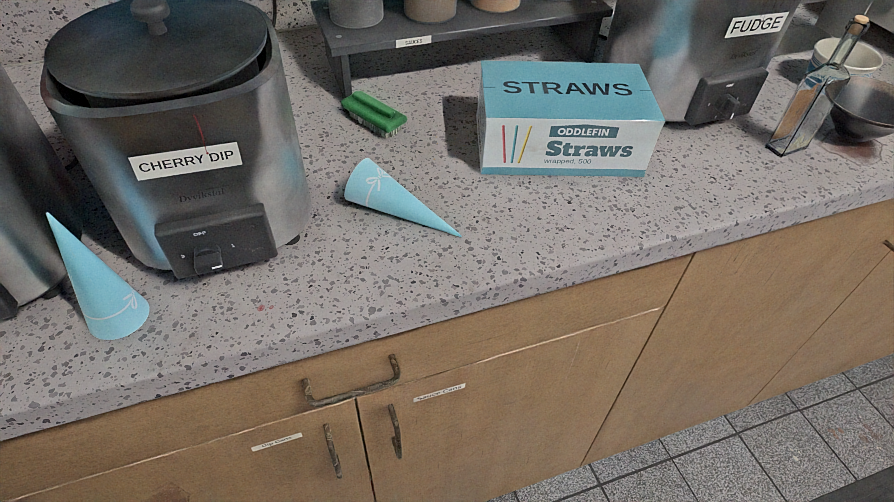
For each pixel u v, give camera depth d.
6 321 0.539
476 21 0.797
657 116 0.653
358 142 0.744
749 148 0.760
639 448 1.416
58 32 0.488
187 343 0.528
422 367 0.706
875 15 0.948
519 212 0.662
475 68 0.880
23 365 0.508
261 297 0.567
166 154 0.464
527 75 0.706
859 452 1.426
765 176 0.721
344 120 0.776
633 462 1.392
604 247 0.628
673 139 0.769
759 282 0.869
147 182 0.480
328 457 0.801
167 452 0.649
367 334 0.571
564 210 0.667
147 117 0.437
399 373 0.643
